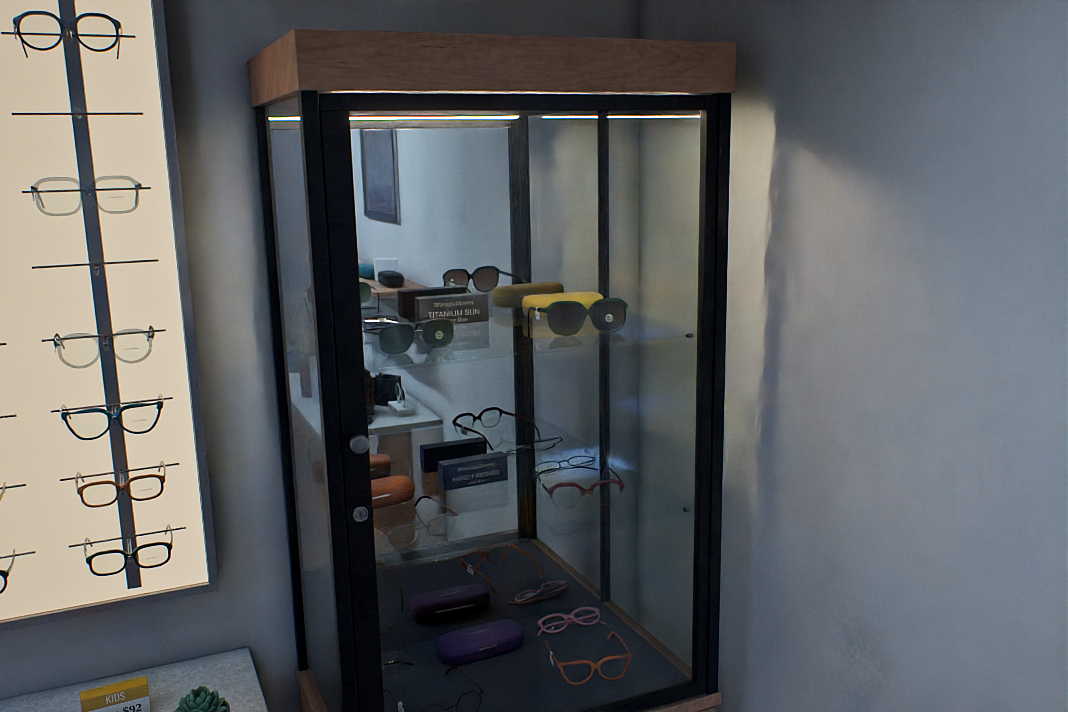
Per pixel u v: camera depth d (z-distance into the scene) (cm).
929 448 129.0
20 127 141.1
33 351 147.3
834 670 151.9
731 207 164.0
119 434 149.8
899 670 138.6
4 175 141.4
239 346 165.8
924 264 126.5
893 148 129.3
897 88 127.6
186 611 170.6
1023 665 118.7
